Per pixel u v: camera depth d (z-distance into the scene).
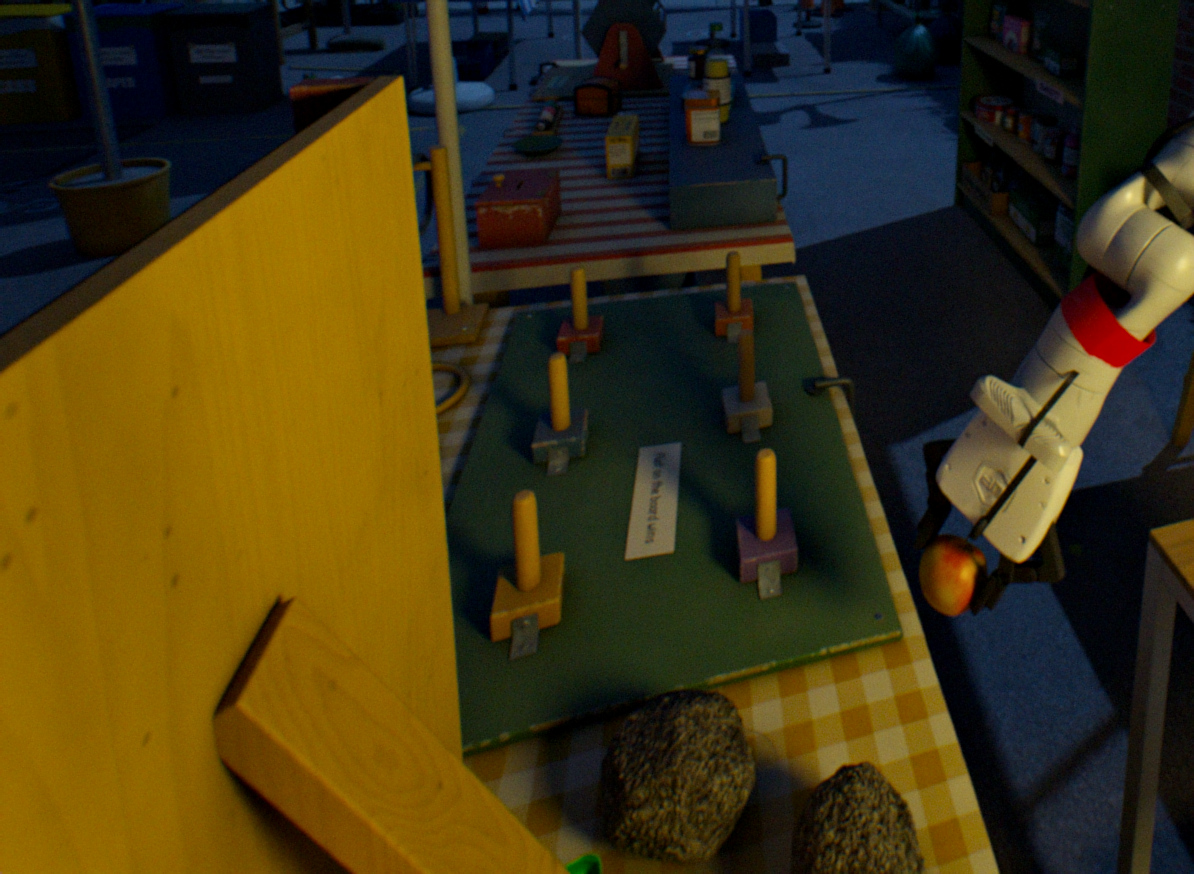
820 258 3.076
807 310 1.354
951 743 0.686
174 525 0.245
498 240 1.530
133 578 0.228
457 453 1.000
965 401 2.259
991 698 1.446
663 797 0.580
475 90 4.805
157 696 0.238
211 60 4.485
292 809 0.279
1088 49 2.404
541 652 0.741
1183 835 1.259
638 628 0.765
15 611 0.189
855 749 0.679
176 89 4.579
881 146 4.372
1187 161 0.661
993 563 1.726
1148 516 1.868
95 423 0.214
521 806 0.635
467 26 7.187
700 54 2.378
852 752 0.677
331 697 0.296
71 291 0.221
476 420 1.059
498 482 0.939
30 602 0.194
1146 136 2.518
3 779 0.184
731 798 0.585
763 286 1.403
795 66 6.106
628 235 1.607
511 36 5.154
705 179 1.656
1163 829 1.265
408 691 0.442
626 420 1.050
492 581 0.811
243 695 0.269
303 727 0.282
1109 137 2.480
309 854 0.331
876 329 2.605
